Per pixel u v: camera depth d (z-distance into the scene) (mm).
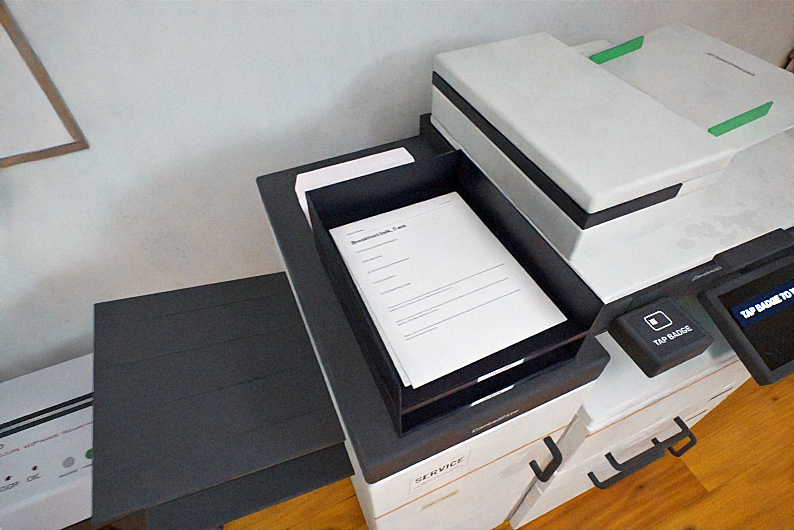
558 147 636
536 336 557
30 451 897
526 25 1025
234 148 942
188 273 1117
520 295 597
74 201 882
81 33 707
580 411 752
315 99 940
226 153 942
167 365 741
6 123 738
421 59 977
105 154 845
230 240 1100
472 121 783
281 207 822
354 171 870
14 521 856
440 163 719
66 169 835
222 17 770
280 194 846
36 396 974
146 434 658
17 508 834
